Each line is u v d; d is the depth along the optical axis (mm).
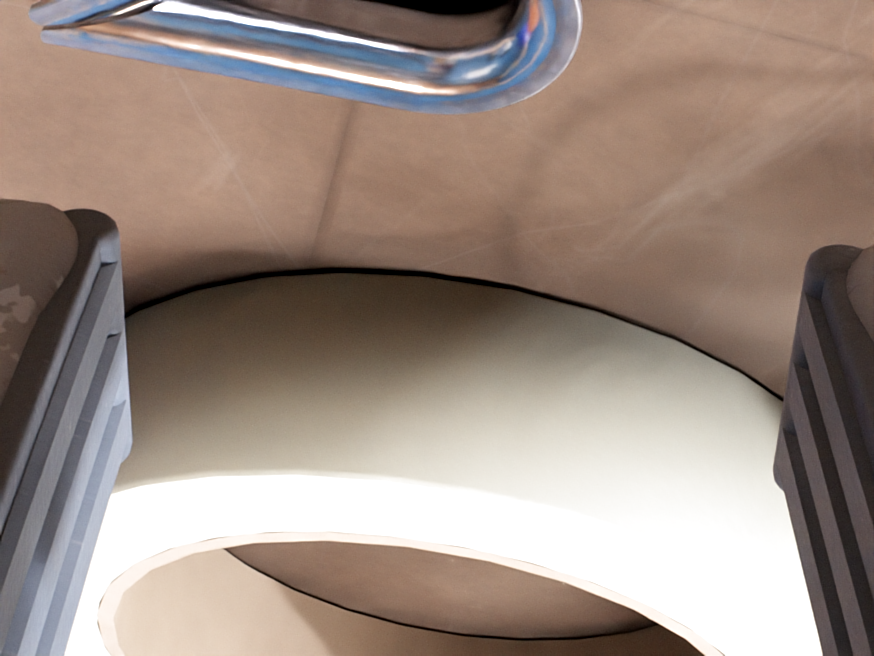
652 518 190
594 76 168
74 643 229
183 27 156
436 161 181
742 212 183
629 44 164
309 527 194
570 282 196
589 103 172
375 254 195
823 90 167
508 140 177
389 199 187
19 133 184
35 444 86
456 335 193
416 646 271
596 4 161
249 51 157
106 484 100
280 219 192
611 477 190
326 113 177
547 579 255
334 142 180
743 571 195
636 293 196
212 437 190
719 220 184
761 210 182
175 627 245
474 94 158
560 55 153
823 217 182
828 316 101
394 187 185
